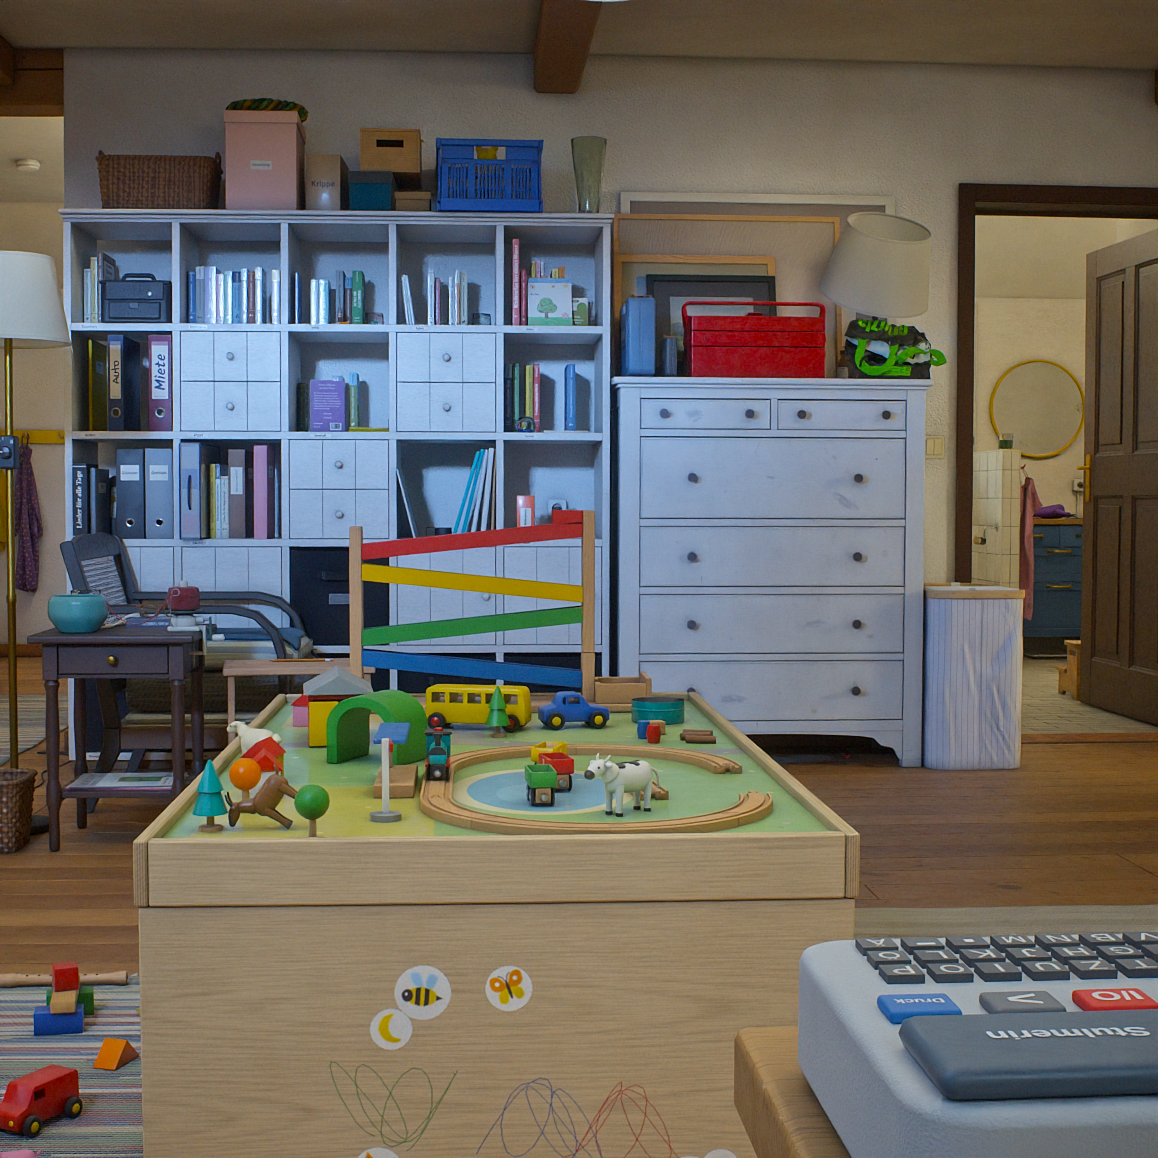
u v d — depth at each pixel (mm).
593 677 3016
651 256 5860
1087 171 6041
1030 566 8985
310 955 1805
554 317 5562
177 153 5824
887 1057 373
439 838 1806
